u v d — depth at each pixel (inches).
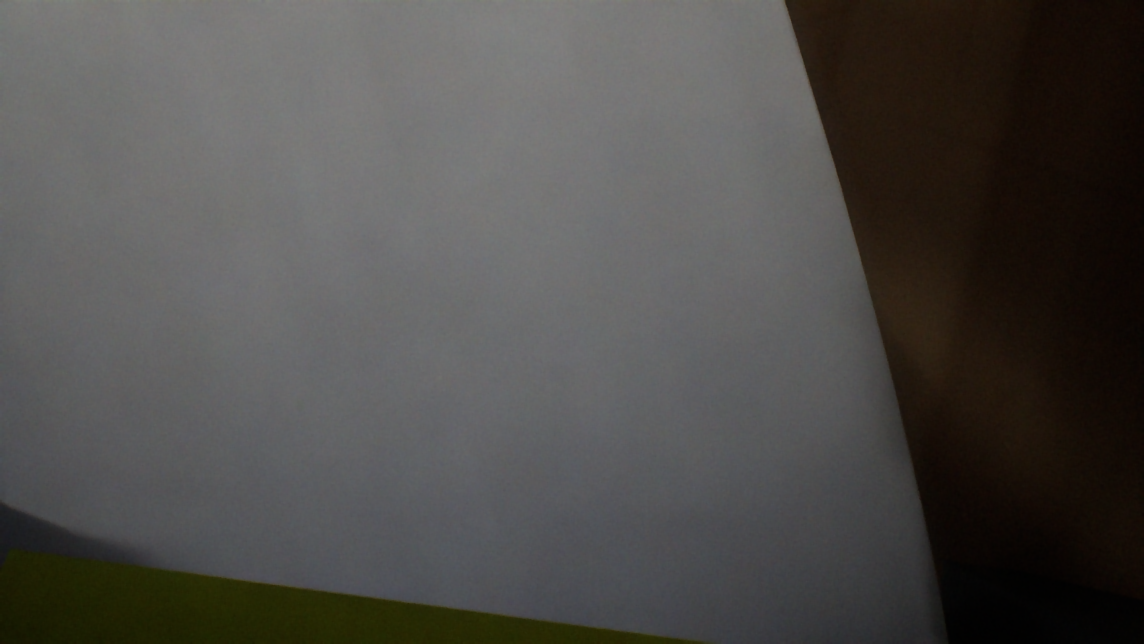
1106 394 7.83
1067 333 7.80
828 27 7.67
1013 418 7.80
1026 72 7.75
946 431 7.78
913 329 7.75
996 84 7.74
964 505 7.79
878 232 7.72
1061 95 7.76
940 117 7.72
